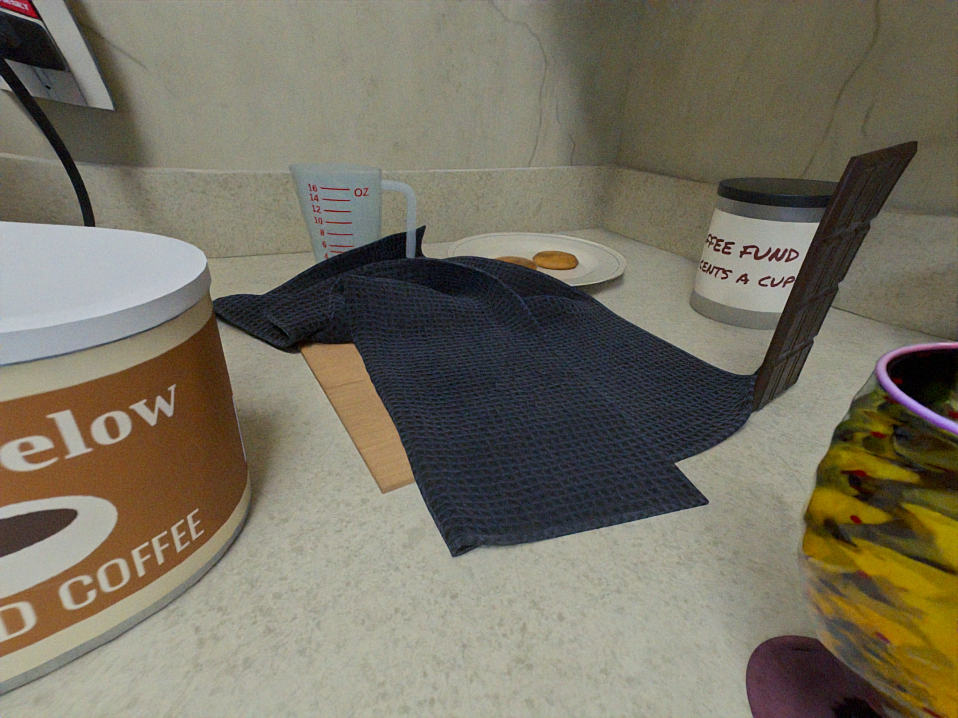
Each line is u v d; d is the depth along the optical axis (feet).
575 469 0.989
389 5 2.030
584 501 0.916
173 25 1.807
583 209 2.770
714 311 1.724
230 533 0.804
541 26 2.320
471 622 0.722
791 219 1.518
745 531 0.901
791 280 1.597
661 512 0.916
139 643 0.699
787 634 0.746
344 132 2.142
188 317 0.654
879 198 1.104
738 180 1.722
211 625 0.712
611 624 0.732
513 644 0.698
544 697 0.645
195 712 0.631
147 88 1.839
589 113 2.610
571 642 0.705
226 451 0.770
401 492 0.936
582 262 2.205
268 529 0.853
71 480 0.589
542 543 0.848
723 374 1.374
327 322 1.416
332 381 1.247
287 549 0.819
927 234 1.653
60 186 1.807
